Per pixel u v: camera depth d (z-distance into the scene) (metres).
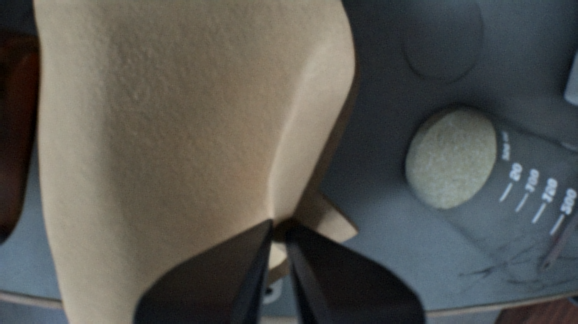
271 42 0.137
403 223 0.239
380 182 0.223
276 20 0.133
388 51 0.194
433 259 0.260
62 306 0.195
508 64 0.219
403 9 0.188
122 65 0.110
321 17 0.137
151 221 0.140
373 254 0.242
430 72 0.206
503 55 0.216
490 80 0.219
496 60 0.215
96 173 0.119
